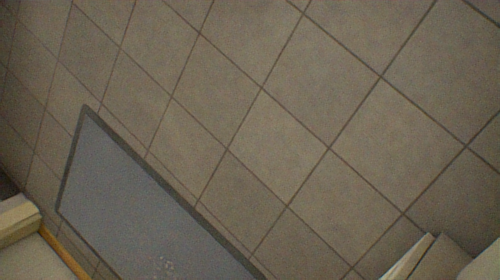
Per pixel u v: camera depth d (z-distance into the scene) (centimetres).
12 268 189.8
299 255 133.6
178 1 129.9
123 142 158.4
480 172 101.3
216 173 141.0
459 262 105.0
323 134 118.4
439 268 101.3
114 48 148.1
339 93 113.0
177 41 134.2
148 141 152.3
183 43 133.2
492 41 92.9
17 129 190.1
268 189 132.5
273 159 128.6
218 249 149.0
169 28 134.3
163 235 160.9
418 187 109.5
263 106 125.4
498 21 91.4
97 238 181.9
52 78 168.8
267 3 116.0
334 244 126.3
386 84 106.4
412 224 112.9
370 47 105.9
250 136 130.4
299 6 111.9
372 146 112.5
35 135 184.7
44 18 161.5
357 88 110.3
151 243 165.6
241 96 128.1
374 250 120.4
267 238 137.9
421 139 105.9
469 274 90.6
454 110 100.4
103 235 179.2
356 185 117.7
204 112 136.6
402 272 96.7
